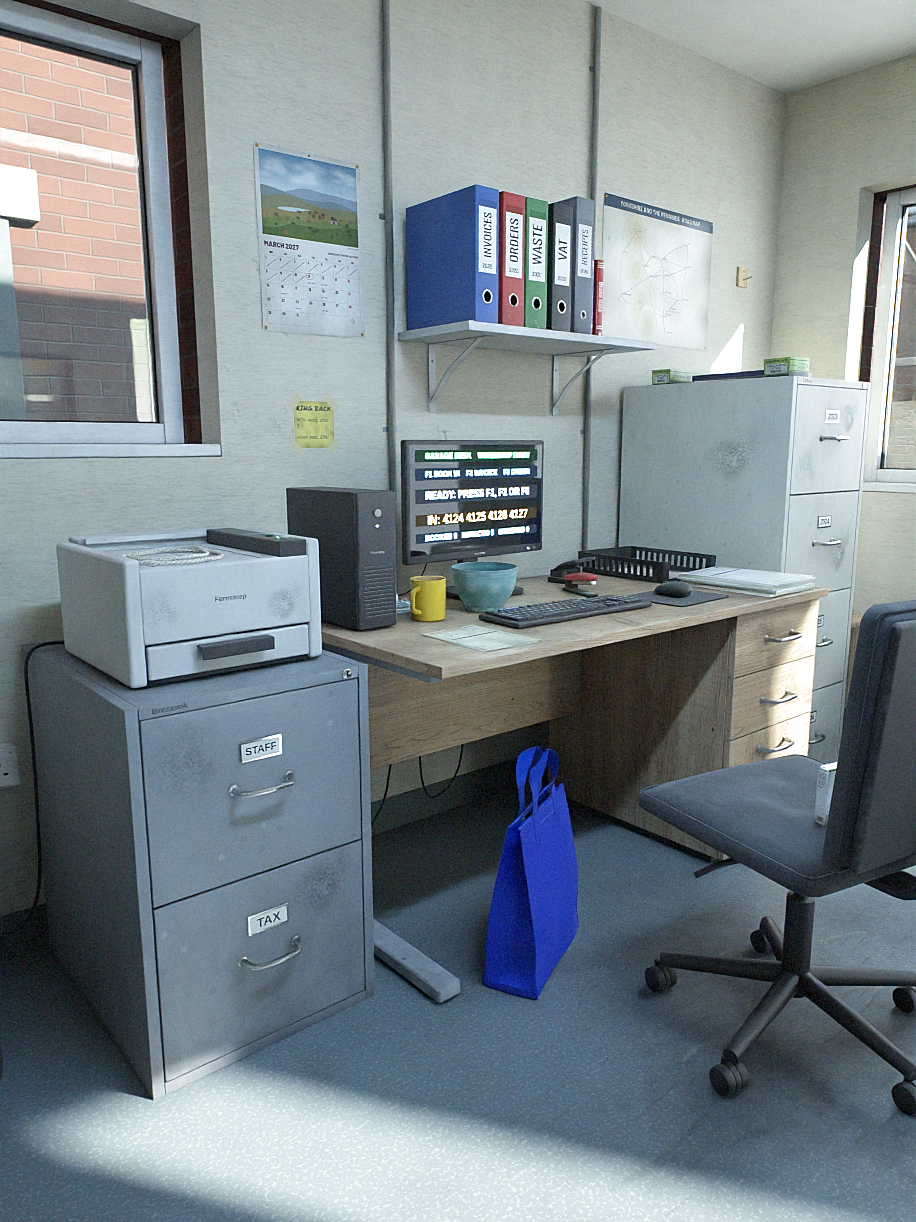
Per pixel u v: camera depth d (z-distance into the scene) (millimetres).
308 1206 1324
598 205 2828
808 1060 1636
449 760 2756
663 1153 1422
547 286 2350
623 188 2890
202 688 1534
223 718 1521
